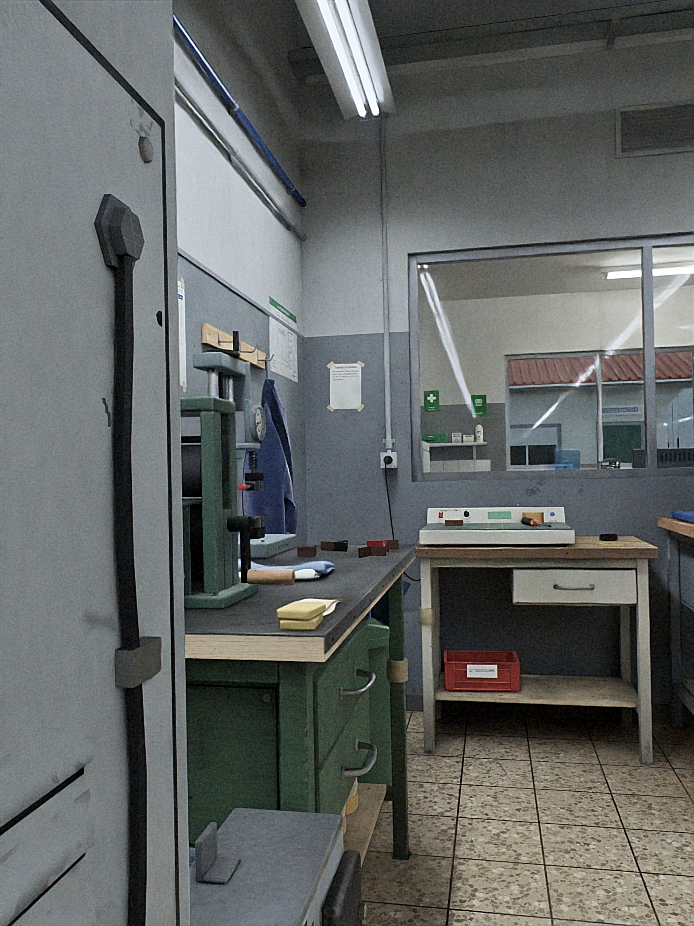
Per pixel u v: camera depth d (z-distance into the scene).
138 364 0.218
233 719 1.084
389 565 1.701
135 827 0.204
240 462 2.596
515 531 2.807
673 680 3.097
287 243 3.269
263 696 1.075
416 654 3.402
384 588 1.519
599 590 2.763
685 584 3.007
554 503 3.287
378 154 3.441
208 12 2.383
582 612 3.263
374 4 3.446
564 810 2.378
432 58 3.339
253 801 1.078
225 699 1.087
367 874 2.022
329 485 3.482
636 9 3.060
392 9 3.430
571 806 2.405
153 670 0.211
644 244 3.250
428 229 3.396
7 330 0.159
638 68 3.223
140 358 0.219
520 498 3.315
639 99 3.222
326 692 1.120
